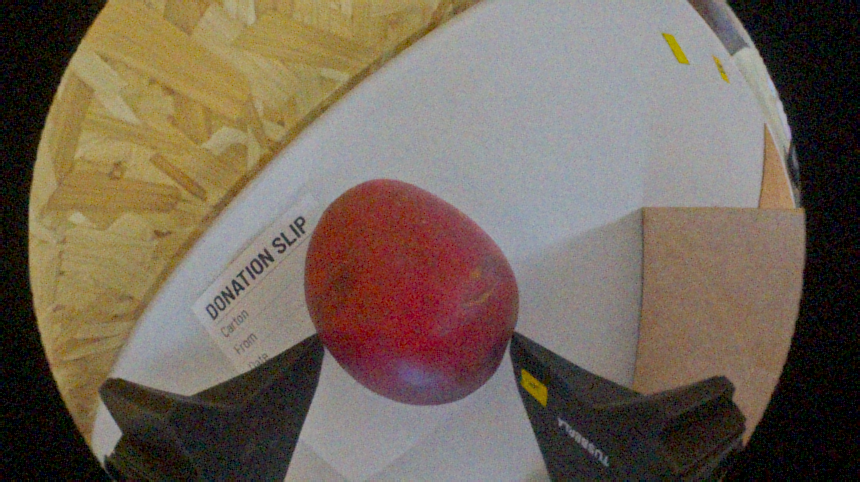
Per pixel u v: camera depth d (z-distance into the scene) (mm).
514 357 114
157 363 135
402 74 162
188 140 131
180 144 128
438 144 160
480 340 89
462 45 168
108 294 140
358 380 95
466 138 161
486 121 163
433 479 141
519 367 107
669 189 170
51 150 51
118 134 88
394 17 184
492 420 147
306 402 99
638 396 63
